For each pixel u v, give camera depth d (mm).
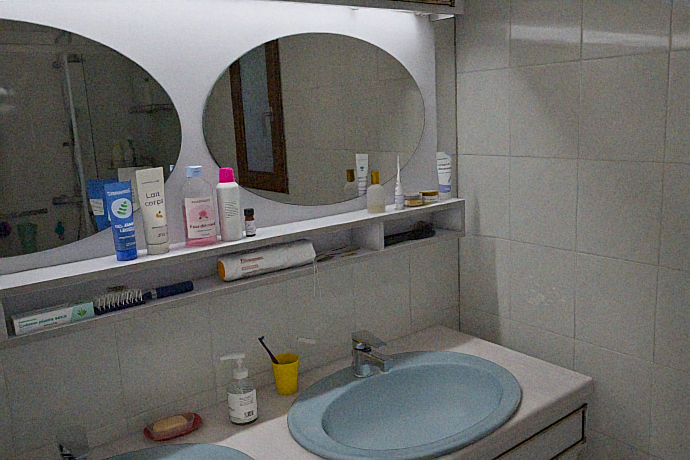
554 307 1723
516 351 1719
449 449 1230
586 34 1517
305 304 1636
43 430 1264
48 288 1113
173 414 1439
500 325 1895
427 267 1909
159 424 1363
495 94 1770
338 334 1721
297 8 1486
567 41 1562
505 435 1329
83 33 1198
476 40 1794
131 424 1378
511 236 1806
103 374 1325
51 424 1272
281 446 1294
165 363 1411
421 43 1750
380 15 1646
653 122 1419
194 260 1415
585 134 1562
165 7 1290
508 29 1698
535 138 1684
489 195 1848
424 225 1745
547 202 1686
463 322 2023
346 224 1522
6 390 1212
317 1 1390
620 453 1628
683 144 1373
